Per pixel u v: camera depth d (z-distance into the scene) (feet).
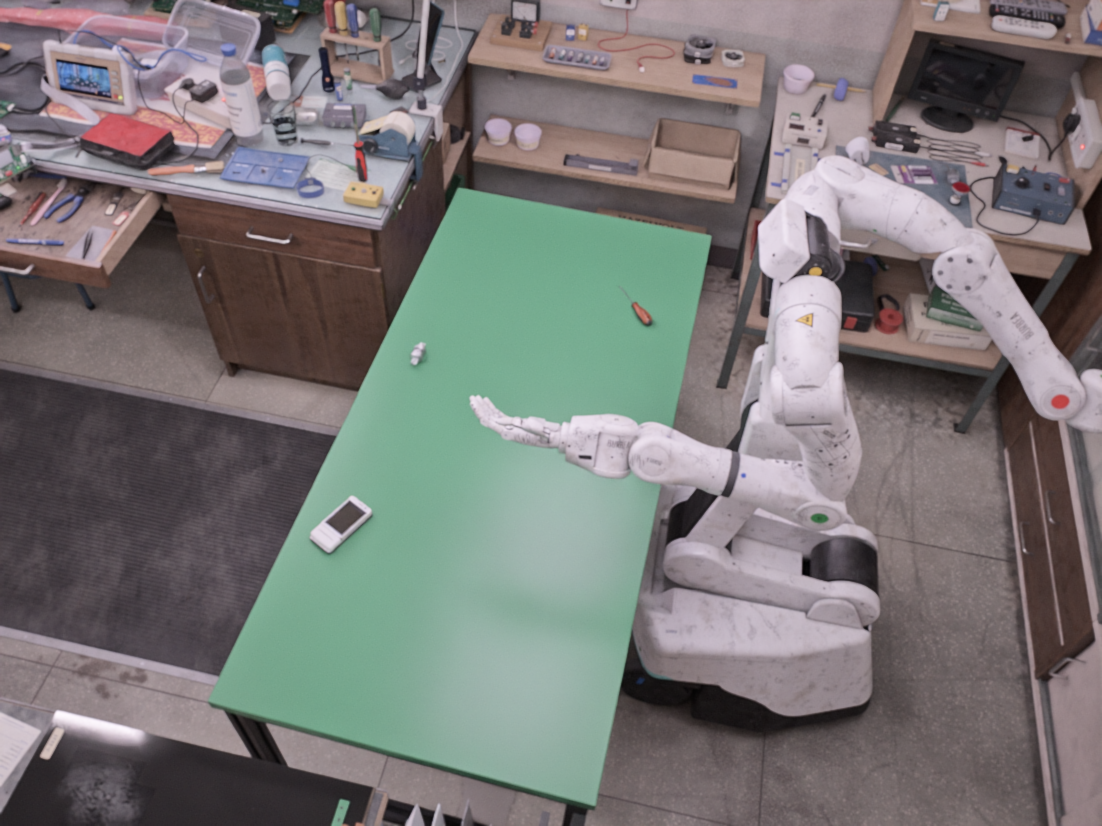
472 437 6.714
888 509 9.281
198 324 10.486
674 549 7.035
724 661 7.033
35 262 7.565
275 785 4.864
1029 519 8.587
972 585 8.781
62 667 7.949
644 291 7.725
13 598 8.320
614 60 9.033
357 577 5.980
